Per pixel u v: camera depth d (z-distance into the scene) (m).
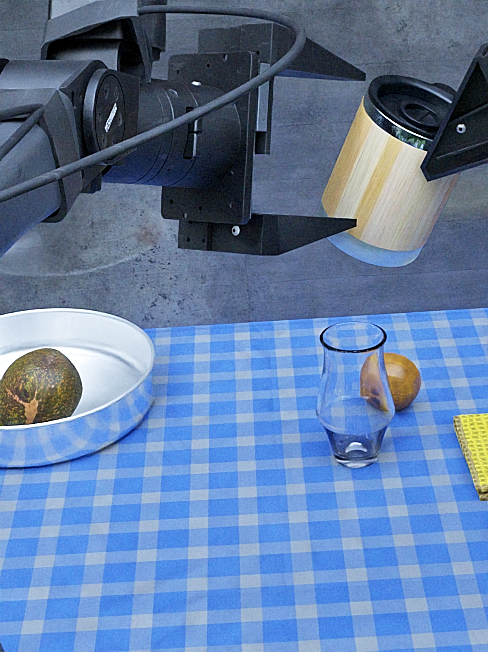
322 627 1.051
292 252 1.473
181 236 0.890
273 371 1.409
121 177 0.790
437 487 1.208
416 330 1.469
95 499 1.223
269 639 1.043
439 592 1.080
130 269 1.478
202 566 1.128
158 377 1.413
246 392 1.375
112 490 1.234
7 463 1.264
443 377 1.378
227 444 1.291
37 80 0.688
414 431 1.292
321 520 1.175
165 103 0.790
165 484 1.238
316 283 1.489
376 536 1.150
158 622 1.068
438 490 1.204
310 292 1.494
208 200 0.849
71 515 1.203
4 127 0.639
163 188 0.878
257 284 1.489
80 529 1.184
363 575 1.105
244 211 0.830
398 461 1.248
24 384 1.278
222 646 1.039
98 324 1.440
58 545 1.165
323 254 1.474
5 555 1.157
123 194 1.440
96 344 1.453
